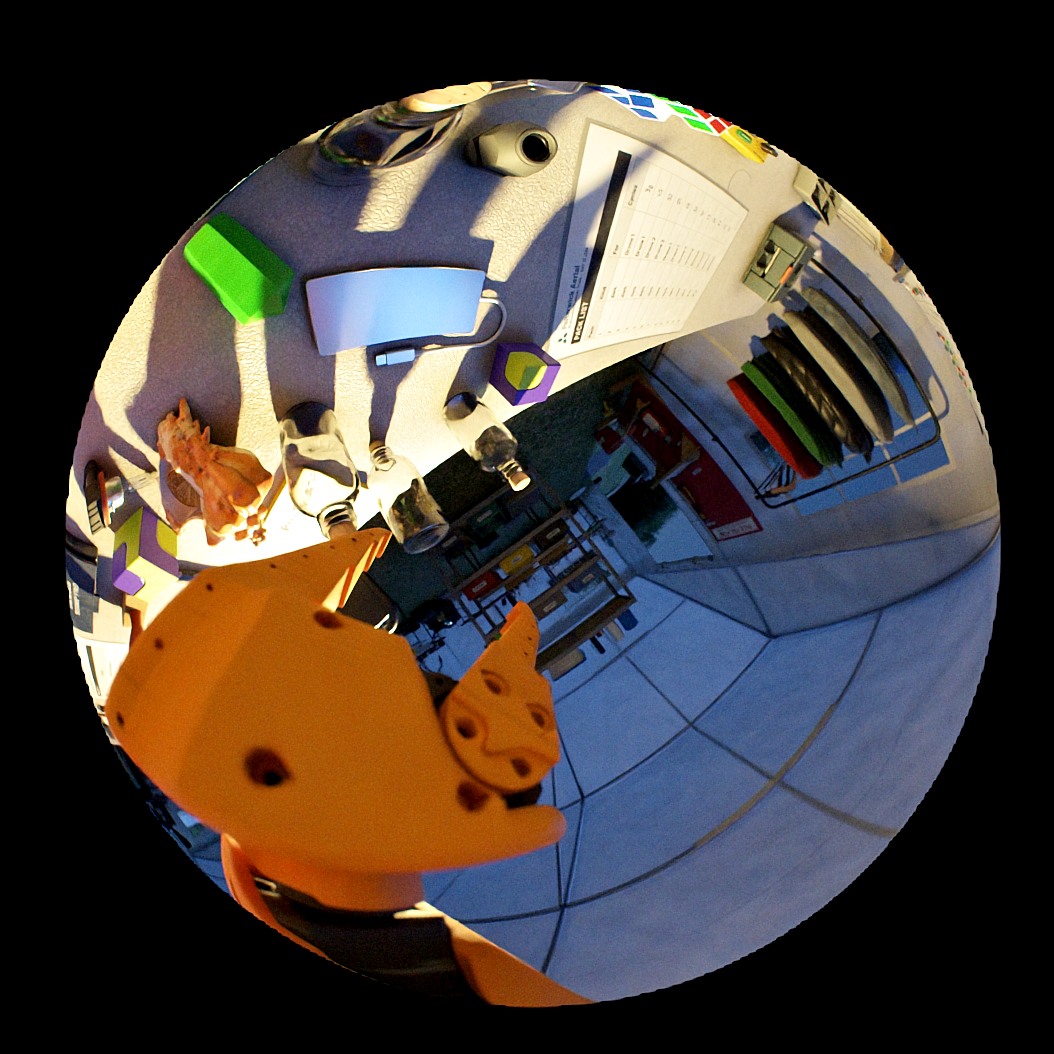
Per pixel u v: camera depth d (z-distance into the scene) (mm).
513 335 159
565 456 2530
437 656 5095
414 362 133
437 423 199
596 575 1972
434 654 5103
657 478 2139
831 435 661
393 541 1733
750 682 1868
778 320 648
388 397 144
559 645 2201
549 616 5184
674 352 1390
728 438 1498
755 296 240
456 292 99
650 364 1655
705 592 3150
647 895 442
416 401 163
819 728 653
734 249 125
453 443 237
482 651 5095
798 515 1259
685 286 177
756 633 2388
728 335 967
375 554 81
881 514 630
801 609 1592
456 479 1619
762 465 1358
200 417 53
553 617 5180
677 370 1488
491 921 477
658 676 2890
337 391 113
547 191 58
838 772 350
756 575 2024
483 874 1120
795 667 1390
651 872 578
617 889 552
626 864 766
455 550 2425
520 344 167
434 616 4366
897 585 602
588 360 239
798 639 1673
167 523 61
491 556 4530
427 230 61
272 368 71
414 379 145
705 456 1634
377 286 71
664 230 99
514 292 123
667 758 1799
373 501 226
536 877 939
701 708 2145
